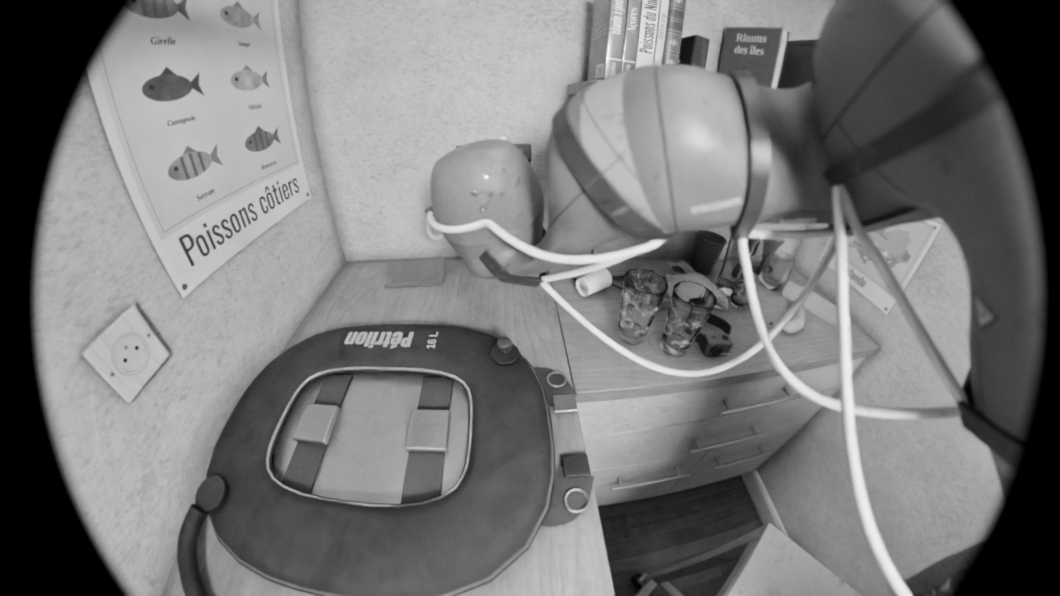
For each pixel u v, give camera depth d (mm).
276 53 383
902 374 508
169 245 250
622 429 610
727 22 496
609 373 519
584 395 491
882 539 453
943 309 406
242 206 383
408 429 384
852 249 671
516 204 304
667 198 186
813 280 218
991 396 66
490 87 579
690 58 427
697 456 786
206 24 220
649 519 998
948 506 313
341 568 222
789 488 848
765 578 295
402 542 257
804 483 786
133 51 138
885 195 113
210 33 233
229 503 240
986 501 232
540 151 677
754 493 1012
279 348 495
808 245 846
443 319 613
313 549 230
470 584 237
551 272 777
